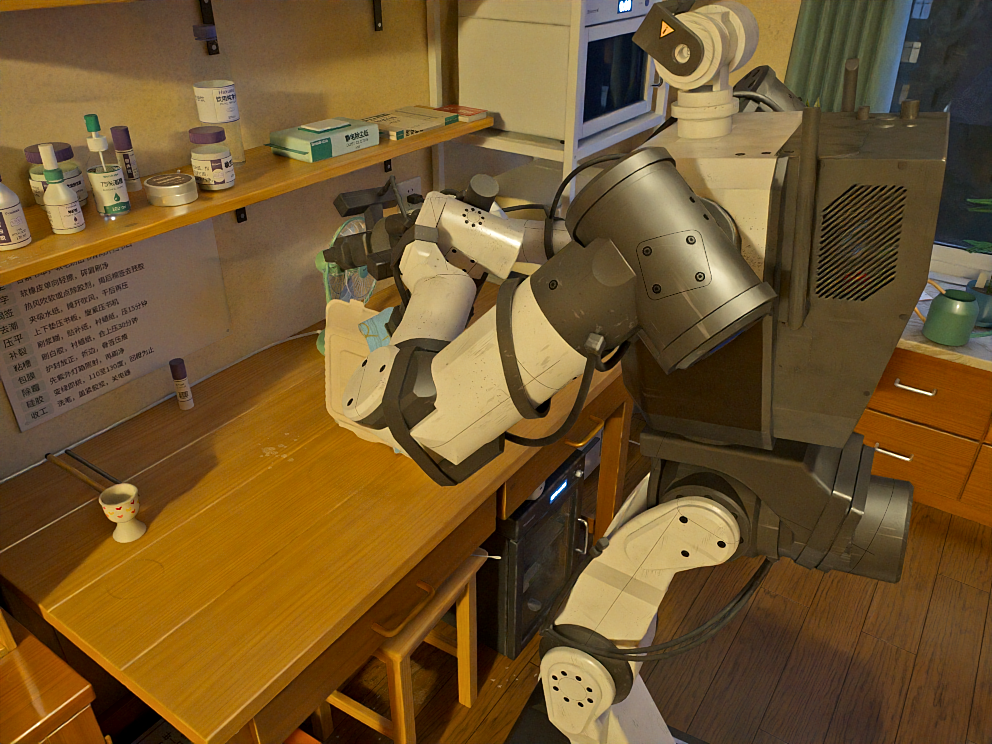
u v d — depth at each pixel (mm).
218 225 1432
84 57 1147
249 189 1219
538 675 1800
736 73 2535
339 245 1258
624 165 550
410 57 1729
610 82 1985
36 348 1210
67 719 924
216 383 1489
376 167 1741
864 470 837
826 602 2002
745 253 644
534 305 591
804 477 792
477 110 1671
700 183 646
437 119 1588
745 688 1775
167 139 1296
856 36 2236
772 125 745
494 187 890
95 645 951
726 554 852
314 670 999
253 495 1202
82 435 1326
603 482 1884
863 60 2235
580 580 1036
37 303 1190
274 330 1627
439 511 1173
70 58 1131
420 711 1715
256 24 1374
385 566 1072
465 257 870
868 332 662
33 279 1175
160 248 1340
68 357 1258
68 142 1163
